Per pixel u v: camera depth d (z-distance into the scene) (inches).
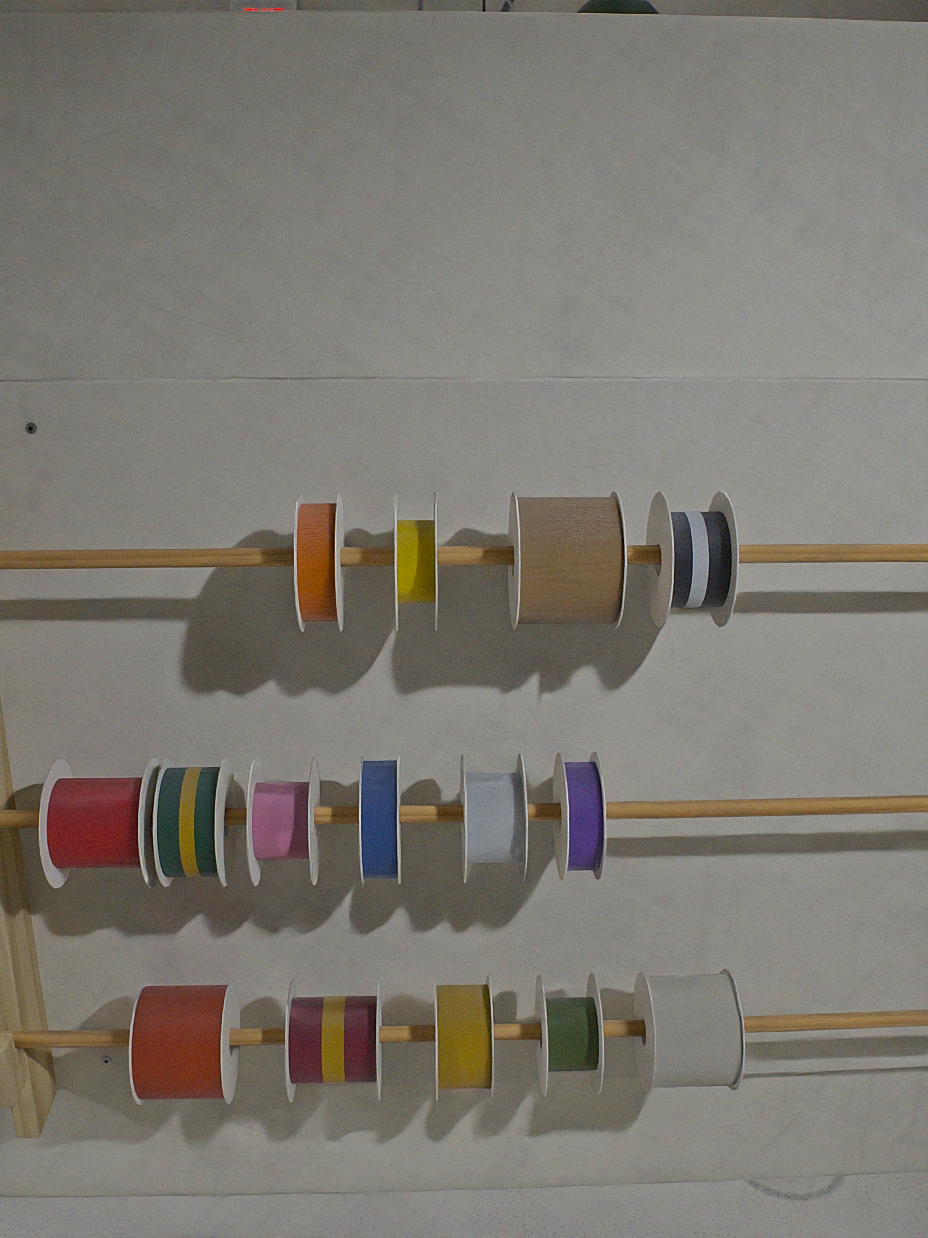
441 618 32.63
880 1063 38.27
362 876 30.75
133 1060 32.36
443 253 29.95
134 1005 32.92
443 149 29.13
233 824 31.50
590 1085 38.62
